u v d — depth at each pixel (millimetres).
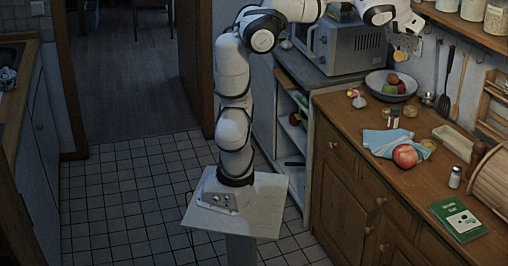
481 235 1210
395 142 1591
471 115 1771
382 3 1416
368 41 2095
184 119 3077
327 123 1899
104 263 1730
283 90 2488
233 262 1508
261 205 1458
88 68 3552
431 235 1312
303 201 2284
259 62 2633
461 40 1737
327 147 1923
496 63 1642
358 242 1749
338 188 1866
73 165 2349
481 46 1705
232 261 1506
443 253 1262
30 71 1769
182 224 1305
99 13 4827
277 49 2303
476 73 1736
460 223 1244
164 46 4222
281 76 2317
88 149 2528
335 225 1927
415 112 1858
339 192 1861
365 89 2067
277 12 1271
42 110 1973
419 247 1375
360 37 2062
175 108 3197
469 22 1578
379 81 2080
